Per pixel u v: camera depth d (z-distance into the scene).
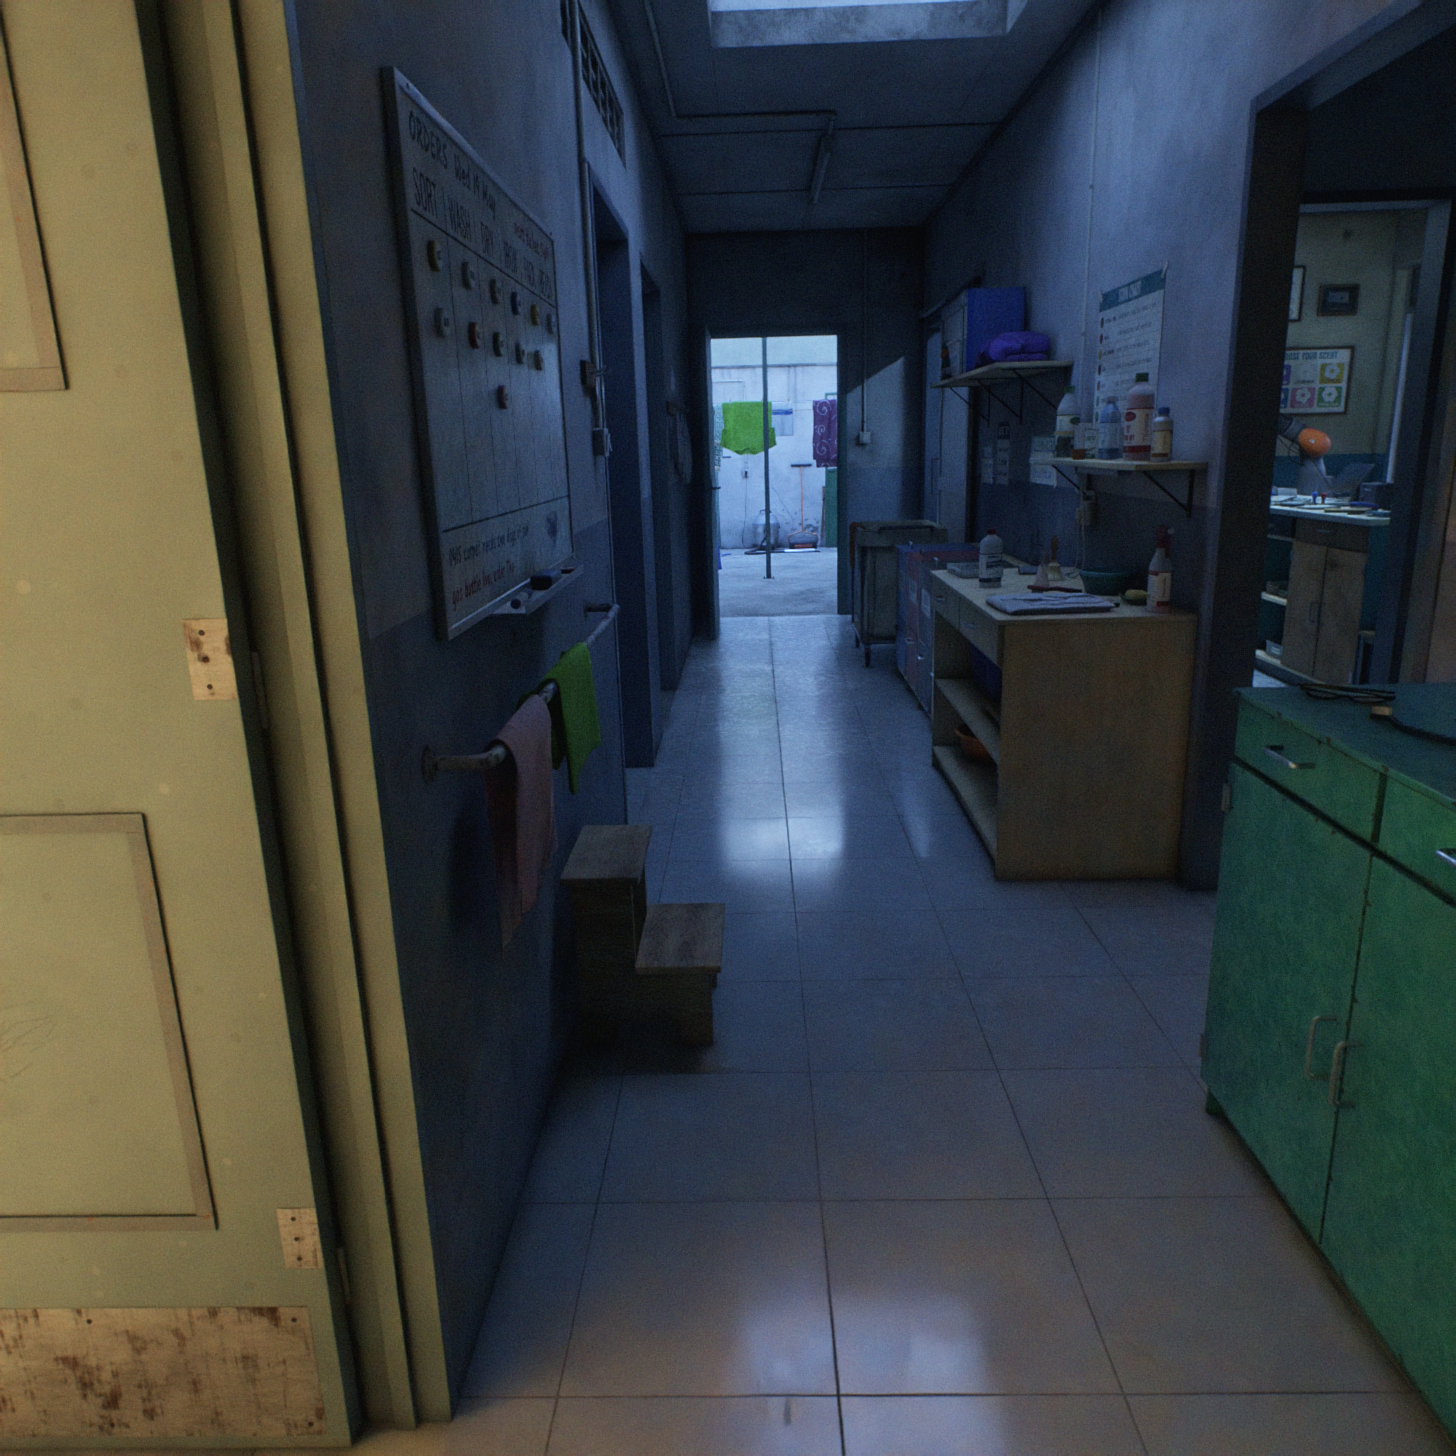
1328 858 1.596
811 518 13.473
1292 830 1.703
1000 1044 2.361
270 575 1.184
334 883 1.265
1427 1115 1.371
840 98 4.646
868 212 6.999
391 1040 1.330
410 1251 1.410
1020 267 4.898
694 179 5.990
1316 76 2.339
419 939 1.387
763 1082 2.247
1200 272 2.948
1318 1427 1.436
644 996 2.365
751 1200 1.898
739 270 7.613
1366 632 4.795
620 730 3.434
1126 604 3.226
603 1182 1.956
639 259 4.384
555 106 2.521
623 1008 2.373
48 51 1.015
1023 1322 1.620
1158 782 3.139
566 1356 1.583
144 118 1.028
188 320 1.086
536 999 2.088
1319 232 7.471
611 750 3.225
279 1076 1.295
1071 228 4.113
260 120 1.067
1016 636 3.037
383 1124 1.362
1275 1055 1.777
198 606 1.149
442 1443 1.450
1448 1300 1.337
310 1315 1.385
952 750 4.282
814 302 7.657
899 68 4.291
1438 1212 1.353
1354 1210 1.547
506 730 1.530
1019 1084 2.213
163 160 1.046
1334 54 2.246
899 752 4.578
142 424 1.102
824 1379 1.532
